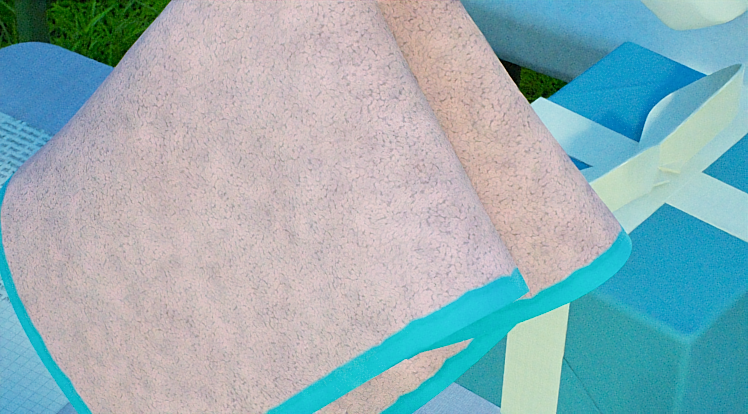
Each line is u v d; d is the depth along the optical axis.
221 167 0.502
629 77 0.744
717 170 0.701
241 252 0.510
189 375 0.544
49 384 0.885
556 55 1.144
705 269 0.659
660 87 0.740
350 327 0.493
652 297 0.647
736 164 0.704
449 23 0.494
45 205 0.554
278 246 0.501
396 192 0.476
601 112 0.726
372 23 0.478
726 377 0.671
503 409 0.703
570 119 0.721
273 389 0.527
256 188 0.498
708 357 0.649
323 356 0.506
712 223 0.677
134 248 0.531
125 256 0.534
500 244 0.487
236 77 0.489
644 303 0.645
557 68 1.148
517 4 1.149
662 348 0.640
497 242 0.485
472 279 0.476
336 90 0.476
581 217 0.510
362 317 0.488
